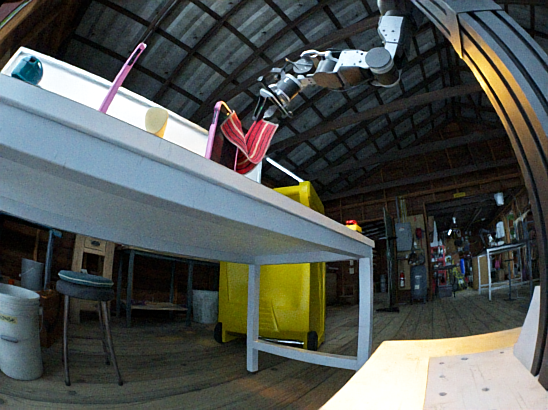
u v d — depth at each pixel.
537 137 0.073
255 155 0.537
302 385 0.963
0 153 0.106
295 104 3.368
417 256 4.122
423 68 3.030
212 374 1.041
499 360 0.105
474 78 2.837
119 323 1.698
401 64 0.371
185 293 2.853
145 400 0.609
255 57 2.384
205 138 1.206
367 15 2.146
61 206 0.453
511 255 4.221
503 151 3.394
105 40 1.544
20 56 0.312
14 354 0.291
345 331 2.226
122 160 0.225
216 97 2.885
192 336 1.809
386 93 3.505
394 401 0.120
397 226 4.692
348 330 2.265
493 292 3.084
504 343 0.146
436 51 2.567
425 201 4.581
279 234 0.453
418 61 2.770
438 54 2.741
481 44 0.092
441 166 4.452
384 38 0.347
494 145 3.567
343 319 3.007
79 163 0.180
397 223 4.748
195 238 0.805
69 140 0.169
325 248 0.628
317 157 4.462
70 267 1.693
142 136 0.239
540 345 0.059
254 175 1.489
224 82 2.629
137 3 1.353
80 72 0.603
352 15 2.142
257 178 1.498
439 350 0.206
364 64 0.375
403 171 5.070
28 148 0.126
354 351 1.496
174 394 0.730
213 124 0.430
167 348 1.353
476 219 5.933
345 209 5.833
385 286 8.566
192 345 1.538
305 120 3.712
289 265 1.651
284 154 4.131
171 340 1.571
